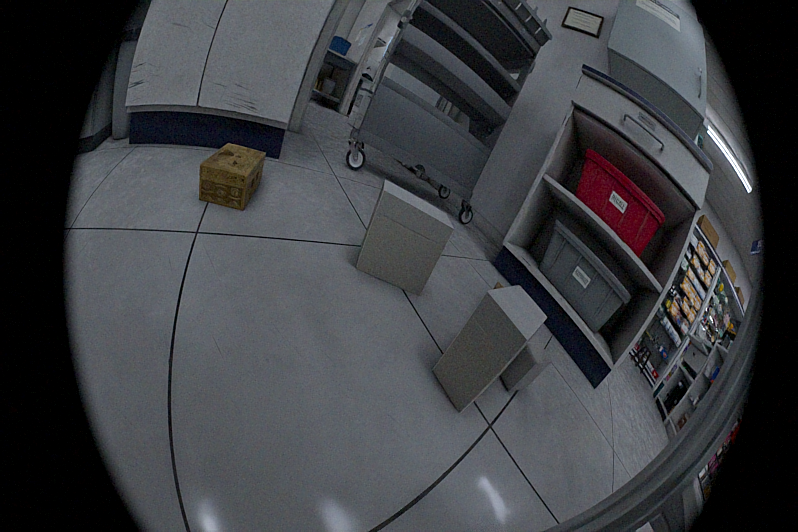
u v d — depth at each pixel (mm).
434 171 1007
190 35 163
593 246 861
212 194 291
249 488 98
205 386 129
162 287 143
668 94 296
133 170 157
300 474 136
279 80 433
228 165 297
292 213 433
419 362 324
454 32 692
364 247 396
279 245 341
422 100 830
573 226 945
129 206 129
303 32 387
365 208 662
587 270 646
